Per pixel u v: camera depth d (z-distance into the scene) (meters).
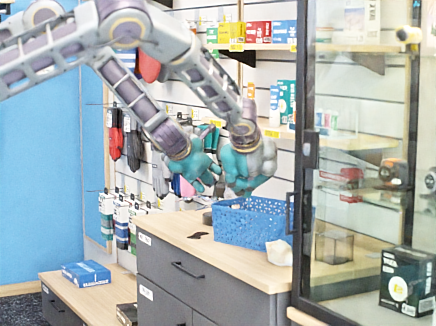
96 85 4.192
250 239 2.287
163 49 1.608
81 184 4.635
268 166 2.007
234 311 2.143
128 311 3.208
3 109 4.320
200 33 3.111
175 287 2.475
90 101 4.299
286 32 2.374
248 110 1.854
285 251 2.121
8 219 4.446
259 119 2.682
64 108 4.500
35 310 4.272
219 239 2.367
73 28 1.537
